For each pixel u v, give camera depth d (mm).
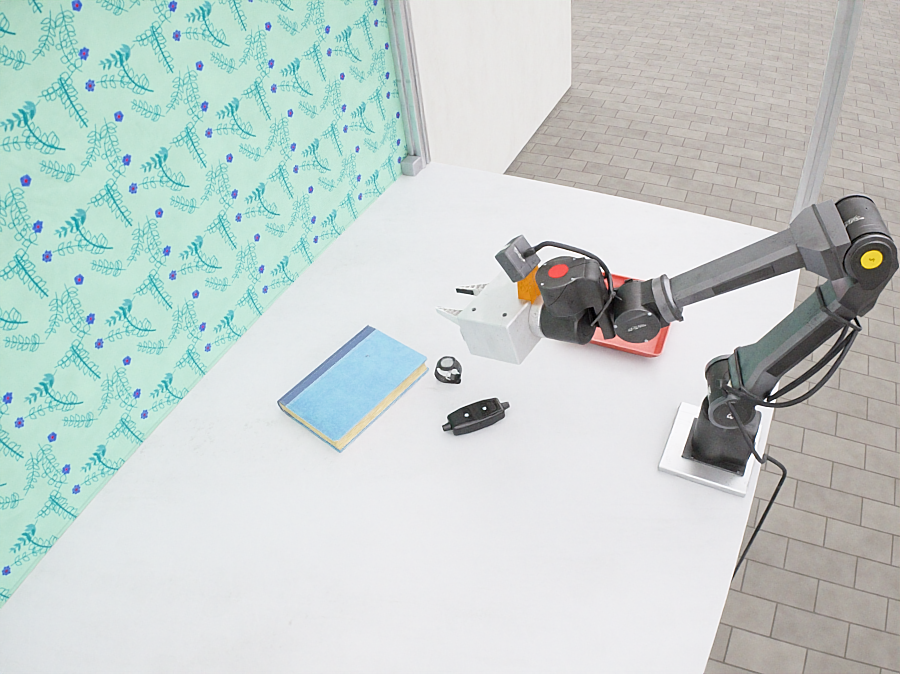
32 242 789
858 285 651
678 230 1338
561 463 967
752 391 795
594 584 828
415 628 808
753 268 688
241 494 978
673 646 756
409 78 1436
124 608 850
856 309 688
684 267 1254
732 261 709
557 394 1061
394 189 1549
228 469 1013
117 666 787
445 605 828
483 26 2492
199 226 1062
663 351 1104
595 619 794
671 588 811
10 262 766
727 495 897
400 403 1079
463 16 2319
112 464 1015
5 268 761
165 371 1078
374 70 1372
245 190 1136
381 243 1399
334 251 1395
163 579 881
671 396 1034
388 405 1075
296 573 877
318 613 833
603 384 1066
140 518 958
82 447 950
